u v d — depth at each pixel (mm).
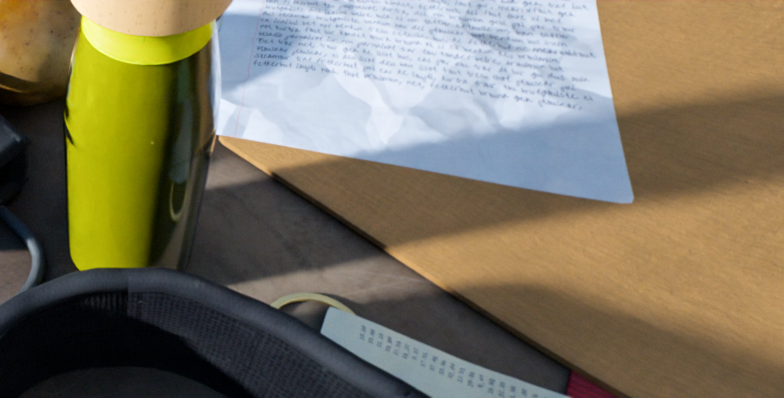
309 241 399
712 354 345
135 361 355
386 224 395
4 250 409
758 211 387
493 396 341
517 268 374
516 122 431
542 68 455
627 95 438
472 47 470
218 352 321
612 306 359
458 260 379
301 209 412
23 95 438
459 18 487
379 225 395
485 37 475
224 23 507
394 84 456
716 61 448
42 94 442
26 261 404
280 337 282
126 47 266
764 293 362
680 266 371
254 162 429
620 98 437
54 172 441
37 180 438
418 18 490
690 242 378
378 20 492
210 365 330
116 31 253
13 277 398
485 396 341
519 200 399
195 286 294
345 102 449
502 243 383
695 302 359
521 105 439
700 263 371
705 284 365
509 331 358
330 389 280
